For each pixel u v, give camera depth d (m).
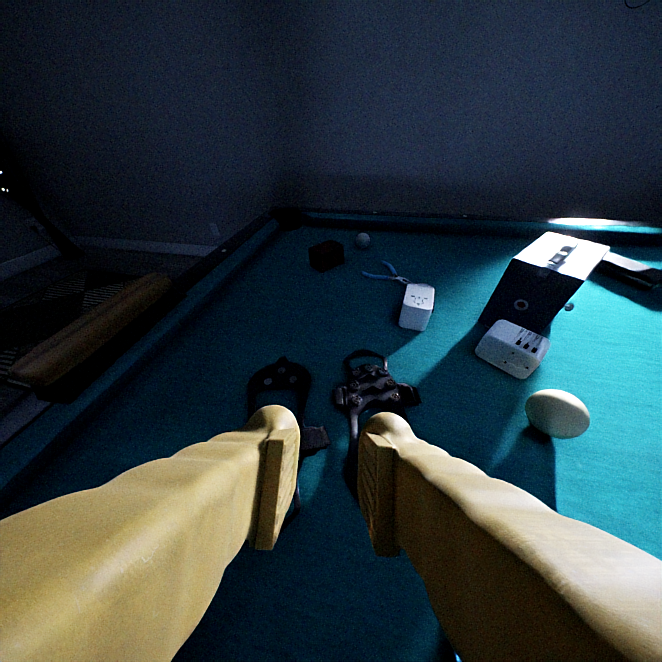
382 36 1.158
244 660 0.174
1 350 1.440
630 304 0.466
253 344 0.411
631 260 0.539
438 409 0.315
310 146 1.533
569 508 0.235
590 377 0.345
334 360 0.381
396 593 0.196
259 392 0.341
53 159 1.977
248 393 0.329
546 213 1.514
